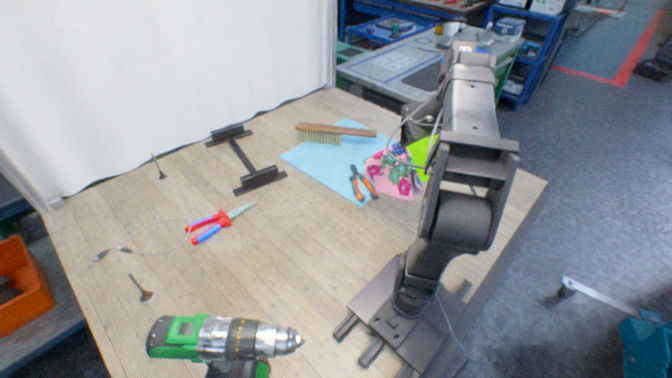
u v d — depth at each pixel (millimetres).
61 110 828
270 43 1187
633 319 1397
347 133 1096
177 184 972
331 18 1295
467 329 659
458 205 344
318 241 819
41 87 778
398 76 1668
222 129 1124
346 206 917
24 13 693
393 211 906
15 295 1349
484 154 345
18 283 1431
